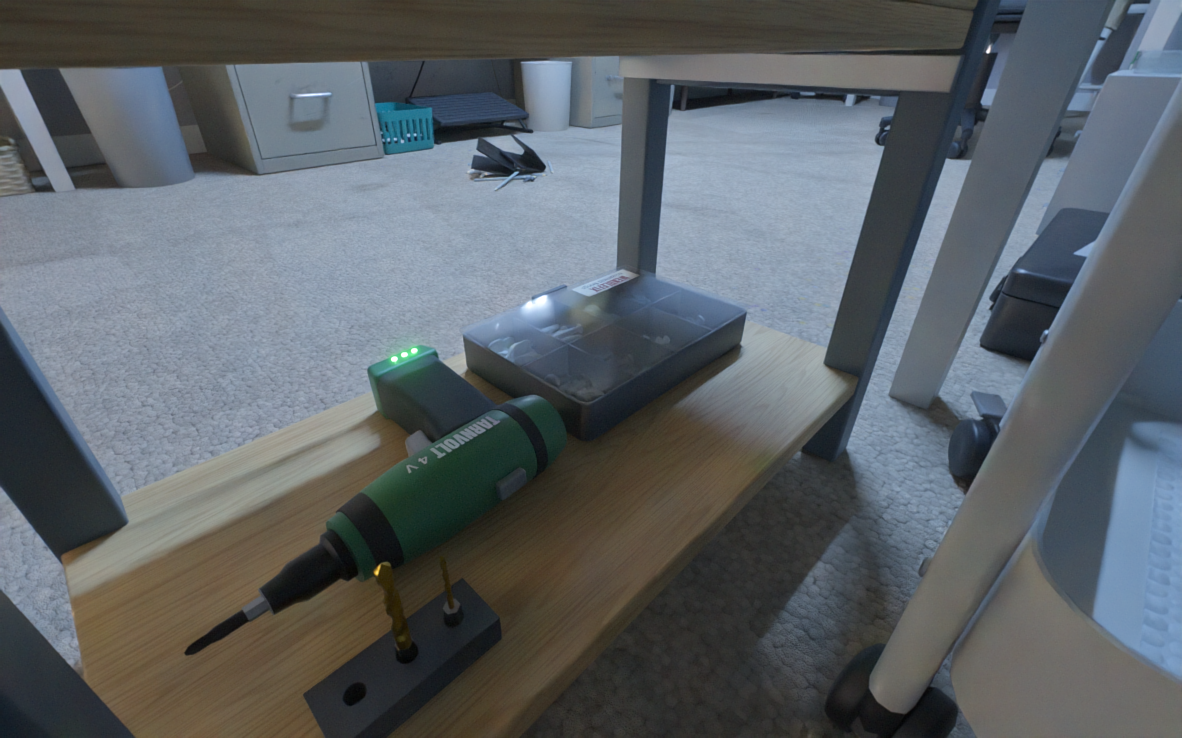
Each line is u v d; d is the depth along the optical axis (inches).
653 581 10.19
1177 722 5.45
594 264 34.68
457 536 11.08
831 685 10.81
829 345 16.66
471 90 95.04
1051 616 6.28
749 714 11.40
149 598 9.85
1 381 9.11
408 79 86.53
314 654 8.94
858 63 13.07
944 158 13.56
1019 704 6.79
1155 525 10.73
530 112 86.70
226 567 10.43
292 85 57.19
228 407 21.06
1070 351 5.66
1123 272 5.12
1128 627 8.93
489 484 10.70
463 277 32.77
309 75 57.96
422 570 10.37
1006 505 6.64
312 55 3.10
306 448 13.50
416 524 9.68
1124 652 5.61
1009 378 22.82
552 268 34.07
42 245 38.08
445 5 3.52
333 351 24.89
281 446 13.57
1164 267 4.92
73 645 12.72
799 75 14.11
